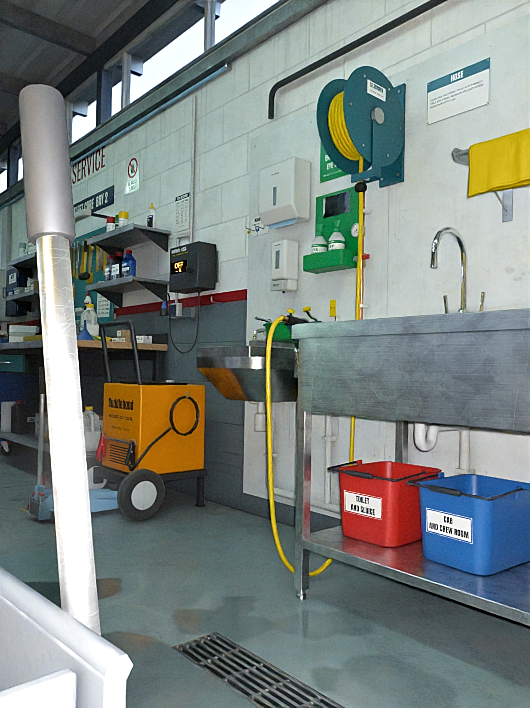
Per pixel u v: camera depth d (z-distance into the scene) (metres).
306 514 1.899
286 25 2.895
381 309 2.409
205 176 3.410
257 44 3.068
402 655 1.532
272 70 2.982
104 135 4.328
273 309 2.921
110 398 3.160
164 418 3.004
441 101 2.222
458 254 2.154
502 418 1.376
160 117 3.818
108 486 3.284
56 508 0.362
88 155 4.652
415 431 1.891
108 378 3.199
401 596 1.938
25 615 0.336
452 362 1.479
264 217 2.829
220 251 3.278
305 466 1.896
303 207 2.706
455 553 1.619
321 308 2.672
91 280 4.476
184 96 3.605
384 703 1.308
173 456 3.040
